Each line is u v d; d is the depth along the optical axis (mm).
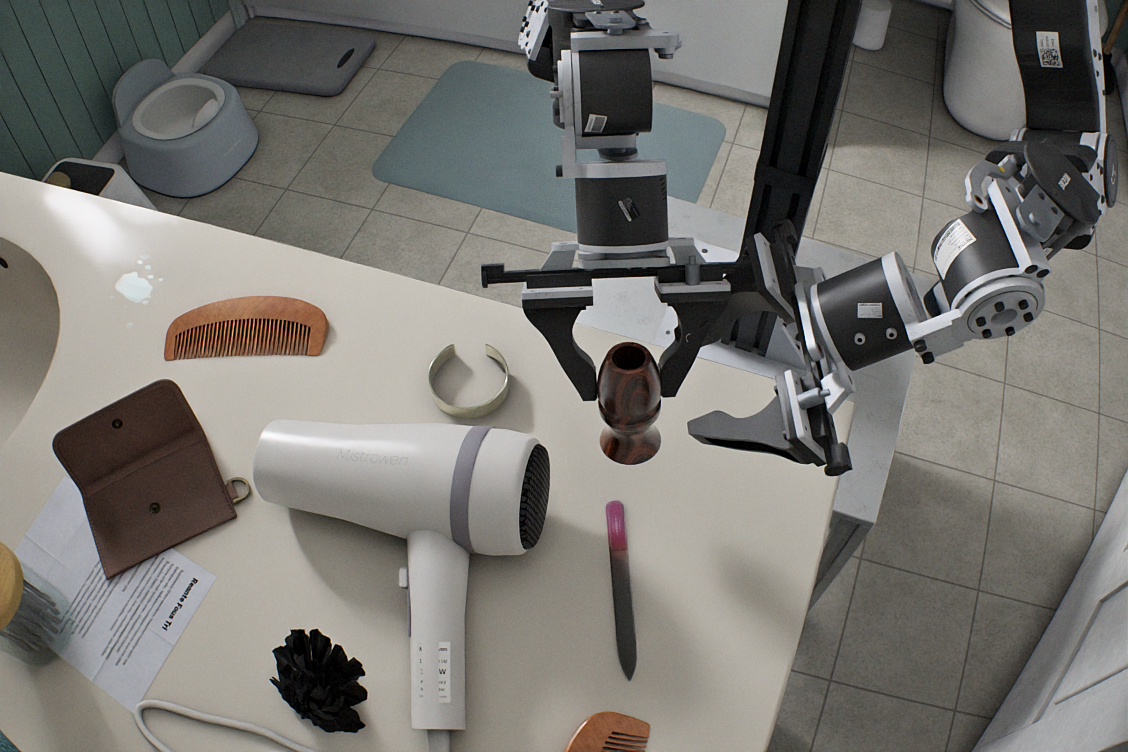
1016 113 1980
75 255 780
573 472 661
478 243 1872
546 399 694
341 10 2228
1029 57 579
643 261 540
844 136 2063
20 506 635
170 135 1857
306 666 544
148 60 1904
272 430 609
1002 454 1602
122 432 638
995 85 1915
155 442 658
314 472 589
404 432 592
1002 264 439
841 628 1429
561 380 703
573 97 516
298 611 600
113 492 636
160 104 1971
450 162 1995
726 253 1235
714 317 561
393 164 1995
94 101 1868
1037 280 440
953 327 464
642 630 596
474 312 738
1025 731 1101
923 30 2331
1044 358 1721
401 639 591
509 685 575
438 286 753
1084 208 481
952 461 1596
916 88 2179
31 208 819
